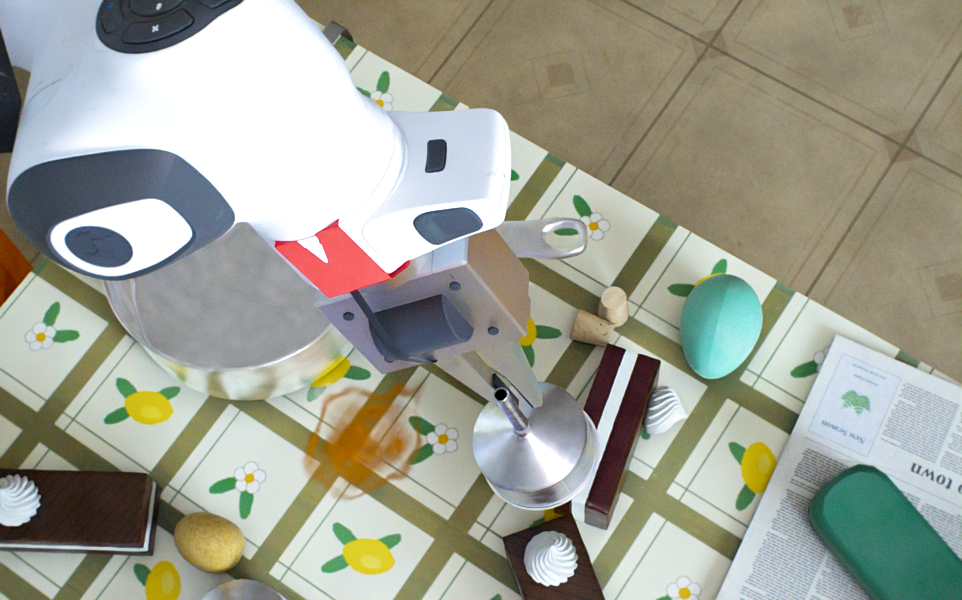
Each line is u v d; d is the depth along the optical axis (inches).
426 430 44.02
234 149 26.55
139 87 25.75
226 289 46.02
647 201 79.09
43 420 45.09
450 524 42.96
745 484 42.71
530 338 44.90
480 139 28.97
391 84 48.65
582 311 44.26
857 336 44.18
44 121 27.48
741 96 81.11
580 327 43.99
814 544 41.67
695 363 42.78
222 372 42.10
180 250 27.97
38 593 43.05
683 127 80.64
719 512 42.45
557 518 41.08
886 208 77.95
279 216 28.20
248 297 45.87
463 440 43.82
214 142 26.45
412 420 44.17
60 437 44.84
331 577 42.53
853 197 78.33
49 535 41.92
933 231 77.27
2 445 44.79
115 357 45.63
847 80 81.02
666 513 42.63
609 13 83.74
